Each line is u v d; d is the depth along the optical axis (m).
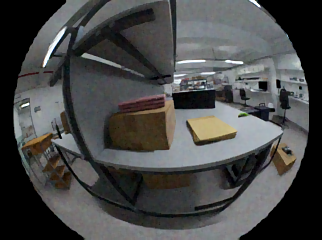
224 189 0.669
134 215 0.525
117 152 0.329
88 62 0.280
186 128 0.473
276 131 0.175
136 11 0.139
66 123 0.586
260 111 0.693
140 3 0.756
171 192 0.551
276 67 1.059
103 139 0.366
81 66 0.245
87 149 0.291
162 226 0.386
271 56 1.024
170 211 0.373
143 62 0.562
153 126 0.300
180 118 0.659
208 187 0.799
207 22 1.355
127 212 0.554
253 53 2.119
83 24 0.165
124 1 0.591
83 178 0.965
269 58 1.212
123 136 0.338
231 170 0.800
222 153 0.229
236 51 2.891
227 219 0.244
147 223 0.426
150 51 0.470
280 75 0.971
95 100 0.343
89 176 1.060
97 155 0.304
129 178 0.737
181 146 0.324
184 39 1.726
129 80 0.699
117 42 0.253
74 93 0.228
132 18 0.150
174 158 0.265
